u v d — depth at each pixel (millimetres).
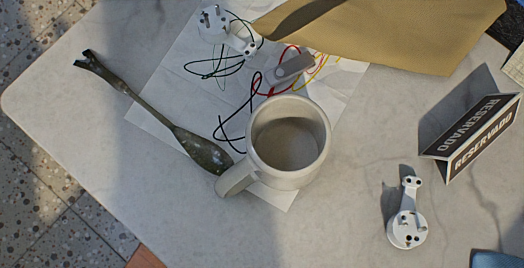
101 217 1292
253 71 602
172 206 562
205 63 604
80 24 615
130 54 606
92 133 582
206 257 548
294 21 616
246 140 488
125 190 566
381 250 551
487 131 544
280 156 569
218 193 509
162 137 581
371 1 609
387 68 604
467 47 591
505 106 539
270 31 612
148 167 572
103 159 574
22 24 1424
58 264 1263
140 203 562
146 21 617
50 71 600
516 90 598
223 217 559
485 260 542
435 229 557
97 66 587
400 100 594
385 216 561
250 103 592
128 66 602
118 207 561
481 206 564
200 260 547
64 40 610
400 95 596
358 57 590
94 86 596
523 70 601
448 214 562
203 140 574
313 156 569
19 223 1287
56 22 1426
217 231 555
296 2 623
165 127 584
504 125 571
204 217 559
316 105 494
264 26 614
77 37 611
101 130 582
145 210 560
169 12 620
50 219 1290
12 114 586
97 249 1272
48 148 577
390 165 575
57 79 597
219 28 586
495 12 600
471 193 568
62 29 1421
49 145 578
